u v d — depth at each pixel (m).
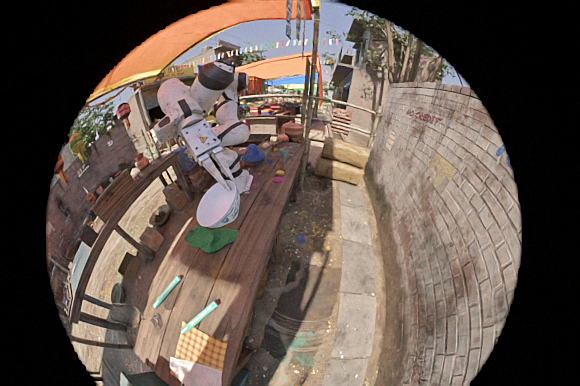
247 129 0.496
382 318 0.983
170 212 1.719
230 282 0.478
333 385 0.662
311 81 0.811
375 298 1.109
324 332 0.964
